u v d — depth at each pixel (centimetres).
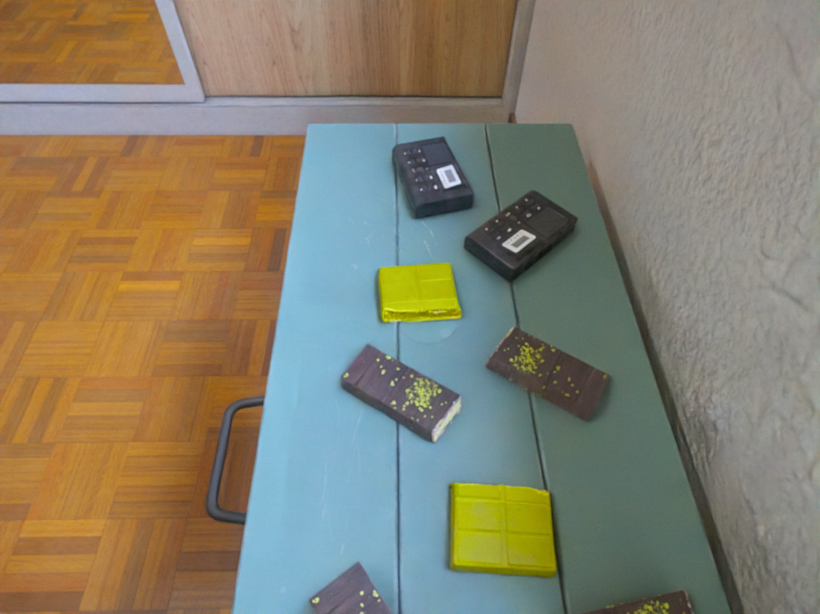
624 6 71.7
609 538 43.5
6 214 127.0
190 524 86.3
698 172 53.9
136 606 79.4
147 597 80.1
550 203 63.1
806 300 39.5
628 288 70.9
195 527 86.1
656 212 62.9
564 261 61.2
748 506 46.4
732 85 48.3
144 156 140.3
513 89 136.3
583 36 88.0
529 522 42.6
